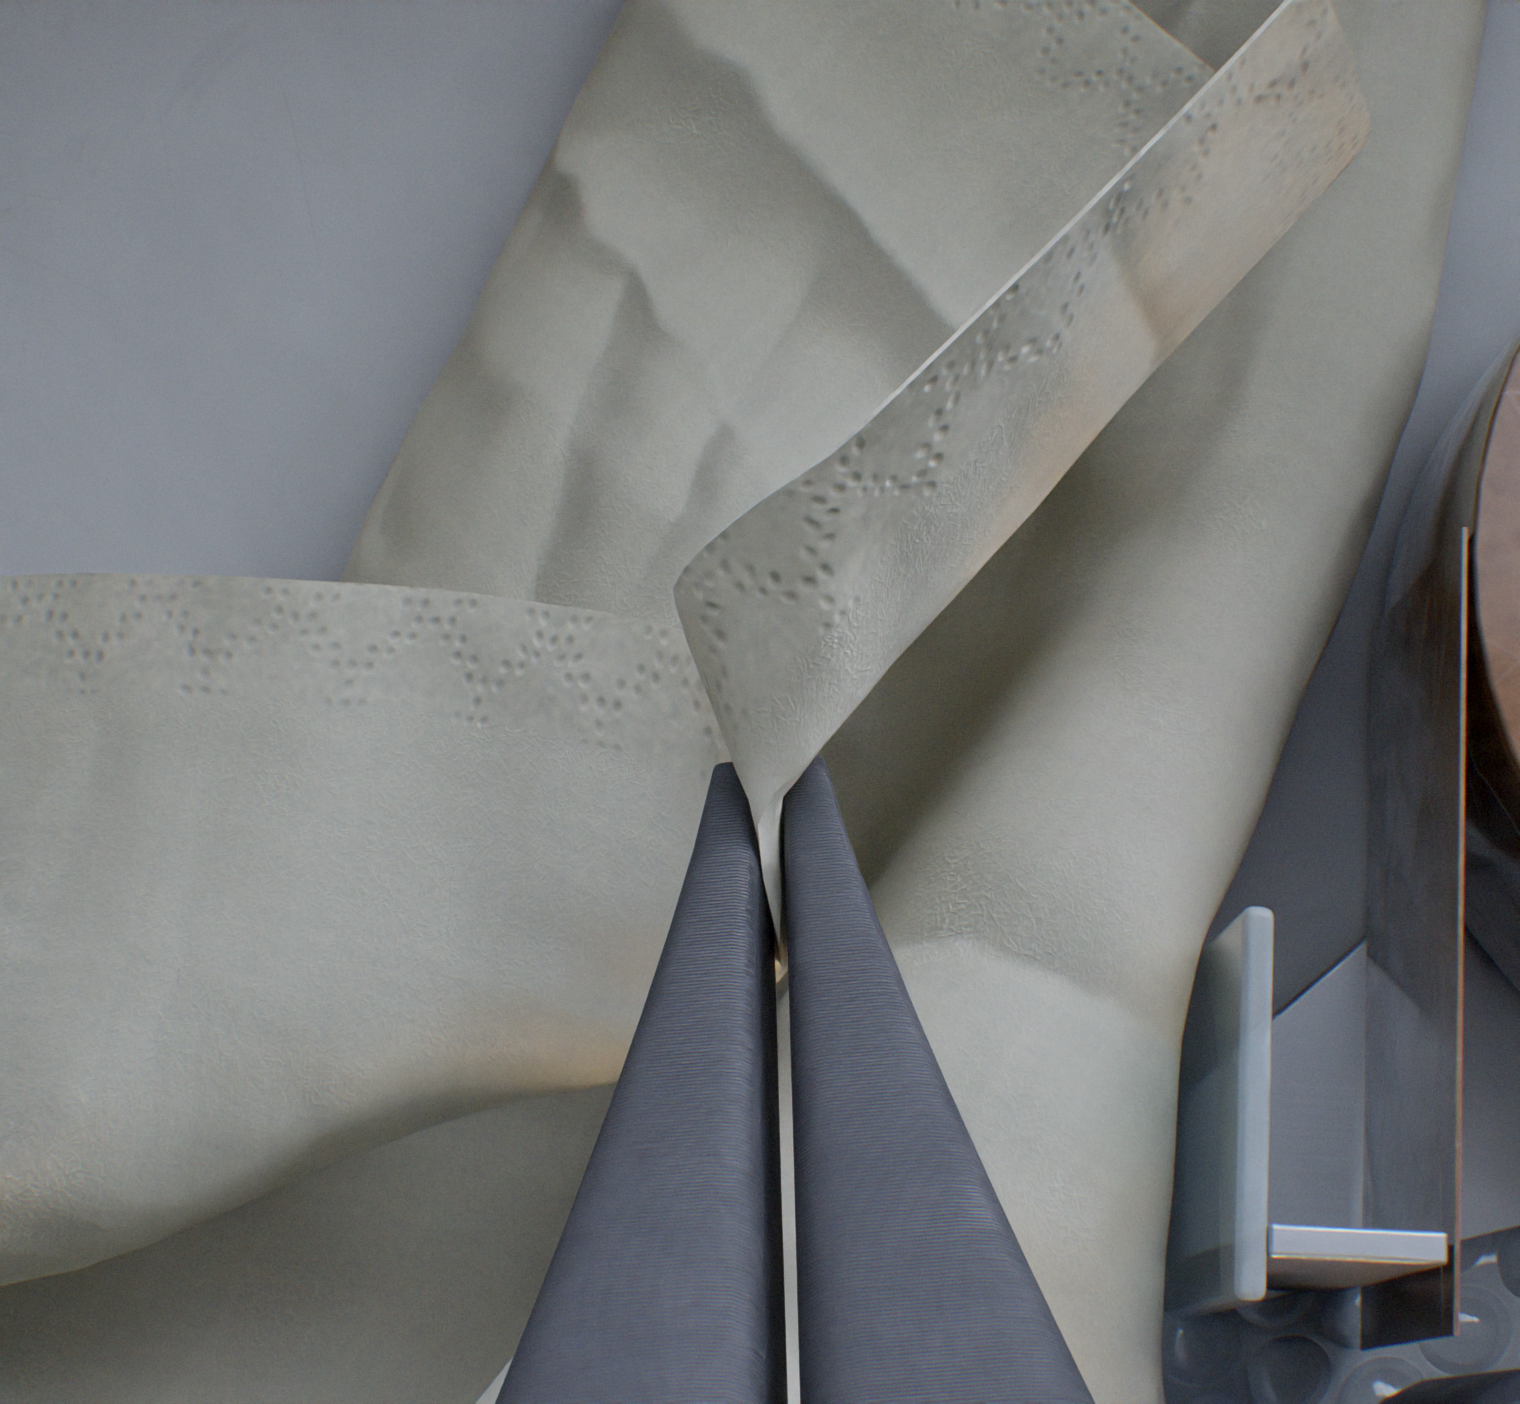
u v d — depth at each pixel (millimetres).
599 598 389
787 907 331
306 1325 411
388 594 387
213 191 437
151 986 377
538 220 413
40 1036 378
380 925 371
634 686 370
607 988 363
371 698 383
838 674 332
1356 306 414
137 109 439
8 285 434
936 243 397
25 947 384
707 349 397
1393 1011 401
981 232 396
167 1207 374
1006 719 392
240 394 433
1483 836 395
